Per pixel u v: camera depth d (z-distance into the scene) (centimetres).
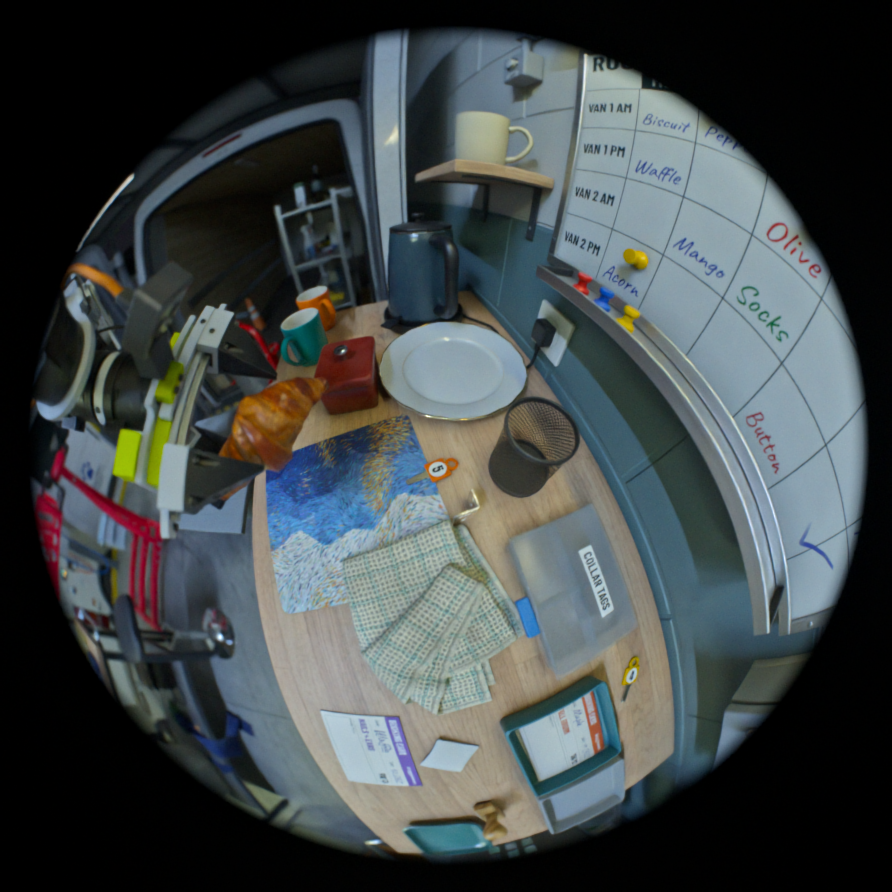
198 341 10.4
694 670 9.4
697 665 9.4
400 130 19.2
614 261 16.9
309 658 17.1
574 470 30.9
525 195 24.3
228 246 129.9
